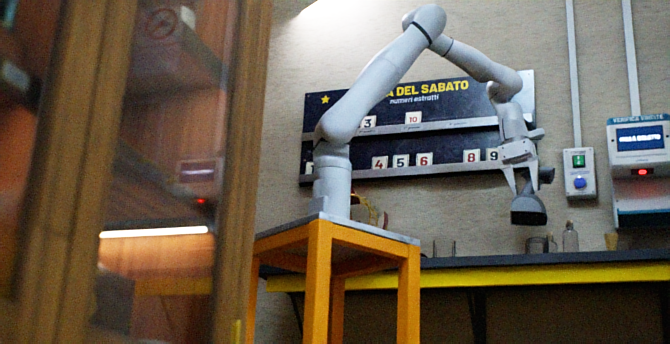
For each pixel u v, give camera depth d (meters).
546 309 2.472
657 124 2.428
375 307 2.631
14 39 1.051
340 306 2.216
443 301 2.573
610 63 2.680
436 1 2.954
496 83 2.468
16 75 1.007
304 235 1.918
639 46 2.671
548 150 2.641
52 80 1.016
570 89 2.690
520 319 2.485
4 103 1.071
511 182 2.396
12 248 1.002
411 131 2.763
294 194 2.855
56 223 0.981
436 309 2.571
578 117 2.636
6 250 1.004
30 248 0.939
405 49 2.264
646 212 2.336
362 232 1.959
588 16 2.760
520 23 2.826
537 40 2.785
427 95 2.822
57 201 0.986
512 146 2.397
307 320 1.825
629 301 2.411
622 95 2.631
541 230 2.559
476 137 2.716
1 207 1.029
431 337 2.545
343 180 2.111
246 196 1.493
